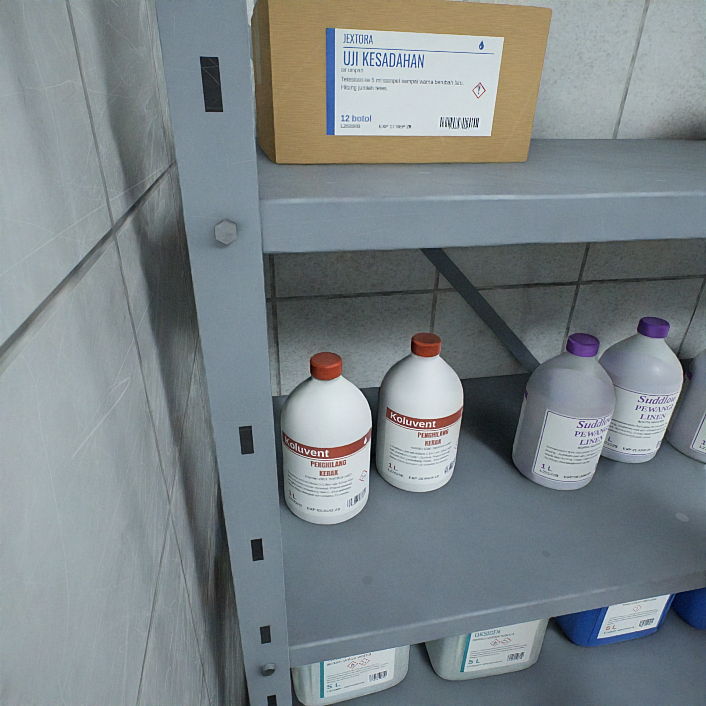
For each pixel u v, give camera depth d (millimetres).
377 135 384
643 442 641
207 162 238
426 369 555
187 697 370
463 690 798
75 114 218
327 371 500
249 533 354
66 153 204
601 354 899
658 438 645
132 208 314
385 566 508
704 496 607
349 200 264
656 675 825
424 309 782
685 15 658
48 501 162
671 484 625
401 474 594
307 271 715
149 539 292
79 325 203
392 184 304
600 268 813
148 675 267
